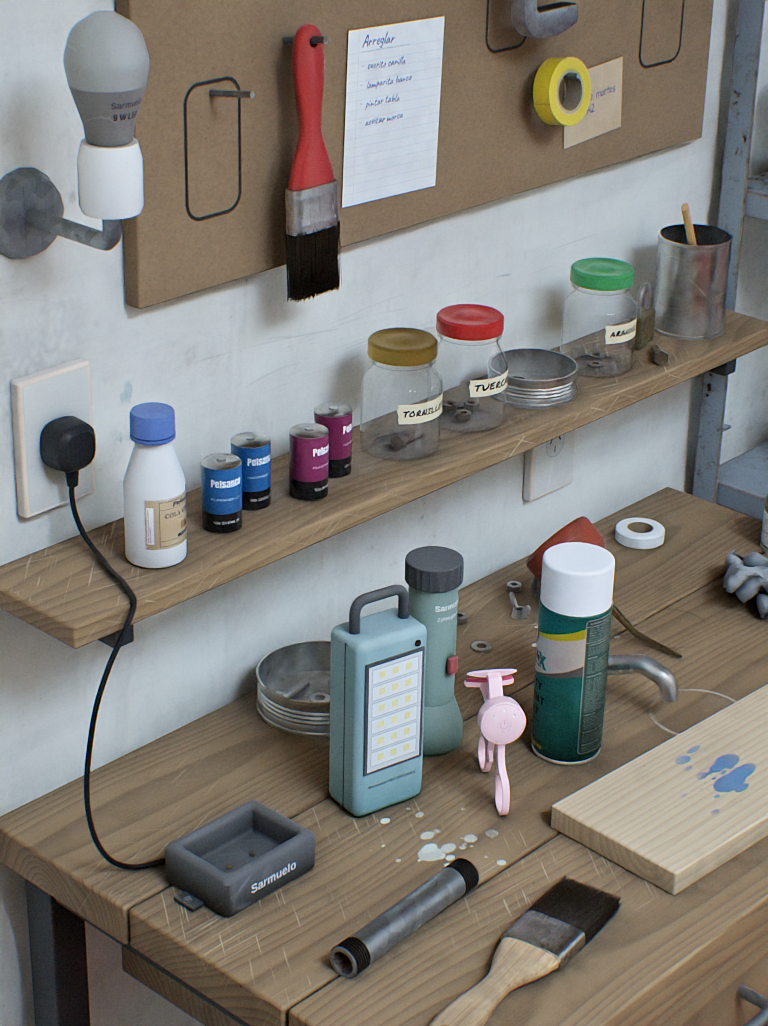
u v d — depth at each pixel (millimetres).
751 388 2400
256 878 1565
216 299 1699
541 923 1534
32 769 1710
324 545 1904
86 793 1549
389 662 1631
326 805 1701
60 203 1528
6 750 1681
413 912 1536
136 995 1904
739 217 2177
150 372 1669
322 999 1473
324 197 1669
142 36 1392
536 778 1745
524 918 1540
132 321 1637
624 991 1488
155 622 1766
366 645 1615
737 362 2358
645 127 2043
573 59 1867
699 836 1632
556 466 2126
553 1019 1458
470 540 2075
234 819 1624
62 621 1513
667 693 1818
